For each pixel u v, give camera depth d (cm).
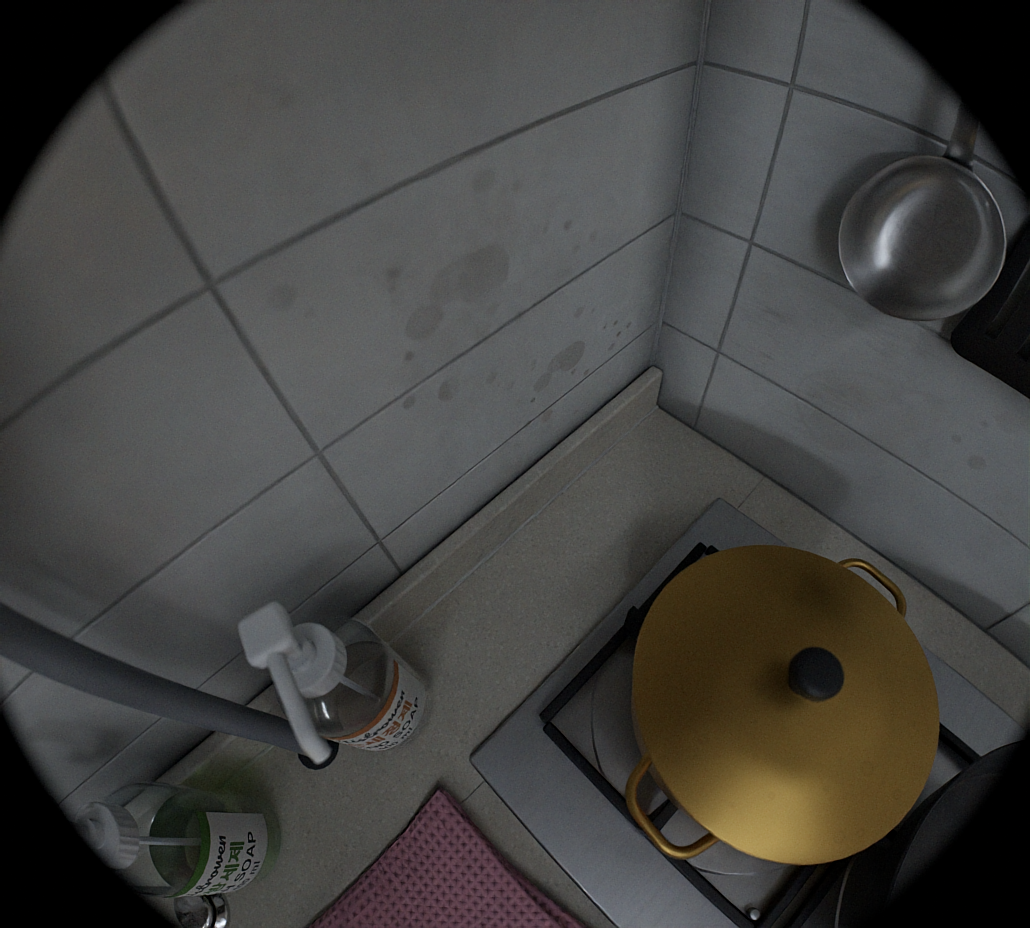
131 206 13.4
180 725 28.7
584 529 43.4
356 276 20.6
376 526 31.7
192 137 13.5
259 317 18.6
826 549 40.5
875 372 31.1
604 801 31.1
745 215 31.5
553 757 32.9
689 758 22.3
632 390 45.6
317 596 31.5
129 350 15.7
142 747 27.2
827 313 31.3
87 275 13.5
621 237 32.2
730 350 39.5
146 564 20.9
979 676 33.1
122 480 18.1
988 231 20.6
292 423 22.6
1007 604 32.1
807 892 26.6
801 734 21.8
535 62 20.1
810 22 21.2
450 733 34.9
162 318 16.0
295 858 30.6
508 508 40.1
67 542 17.6
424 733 35.0
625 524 43.4
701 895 27.4
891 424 32.3
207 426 19.6
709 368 42.4
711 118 28.9
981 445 28.0
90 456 16.6
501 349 30.3
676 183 33.0
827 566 27.2
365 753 34.5
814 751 21.4
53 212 11.8
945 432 29.5
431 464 32.0
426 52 16.8
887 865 22.2
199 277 16.1
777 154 27.4
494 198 23.2
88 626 20.3
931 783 29.0
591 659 35.5
